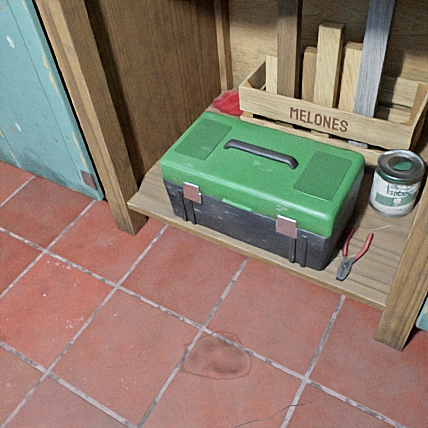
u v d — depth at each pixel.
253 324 1.066
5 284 1.204
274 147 1.009
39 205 1.389
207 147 1.025
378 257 1.011
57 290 1.177
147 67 1.117
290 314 1.075
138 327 1.087
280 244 0.997
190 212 1.083
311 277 0.996
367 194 1.137
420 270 0.800
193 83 1.320
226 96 1.410
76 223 1.328
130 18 1.012
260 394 0.959
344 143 1.167
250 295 1.118
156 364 1.022
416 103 1.186
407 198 1.036
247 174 0.959
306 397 0.946
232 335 1.053
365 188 1.151
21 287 1.194
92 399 0.983
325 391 0.952
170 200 1.104
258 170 0.965
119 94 1.061
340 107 1.204
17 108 1.089
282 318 1.070
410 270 0.812
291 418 0.922
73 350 1.062
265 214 0.948
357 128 1.114
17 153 1.254
